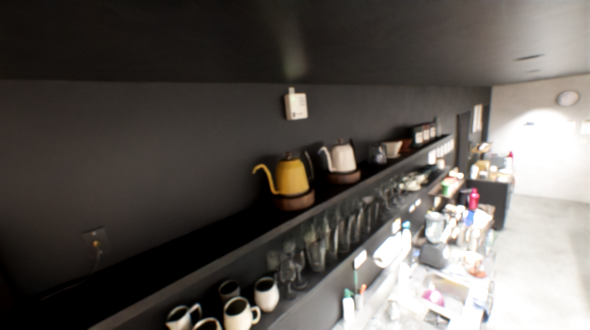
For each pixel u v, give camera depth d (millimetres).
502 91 4790
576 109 4140
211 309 790
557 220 3855
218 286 800
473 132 3800
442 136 1982
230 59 474
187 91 670
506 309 2386
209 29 312
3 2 204
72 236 527
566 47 806
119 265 580
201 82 694
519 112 4680
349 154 1014
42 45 304
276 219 740
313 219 1130
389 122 1619
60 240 514
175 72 533
